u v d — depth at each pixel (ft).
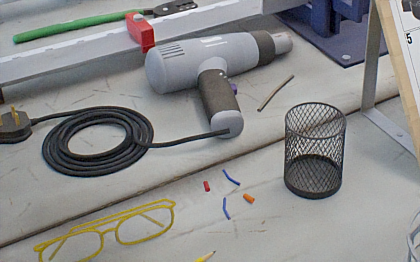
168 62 3.194
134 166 2.845
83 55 3.385
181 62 3.222
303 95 3.327
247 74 3.500
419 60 2.770
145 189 2.721
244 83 3.423
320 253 2.422
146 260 2.391
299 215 2.590
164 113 3.188
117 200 2.666
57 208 2.623
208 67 3.249
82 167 2.805
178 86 3.252
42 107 3.231
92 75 3.489
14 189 2.719
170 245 2.454
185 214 2.594
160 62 3.187
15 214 2.594
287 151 2.647
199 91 3.357
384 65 3.585
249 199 2.647
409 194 2.697
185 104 3.255
